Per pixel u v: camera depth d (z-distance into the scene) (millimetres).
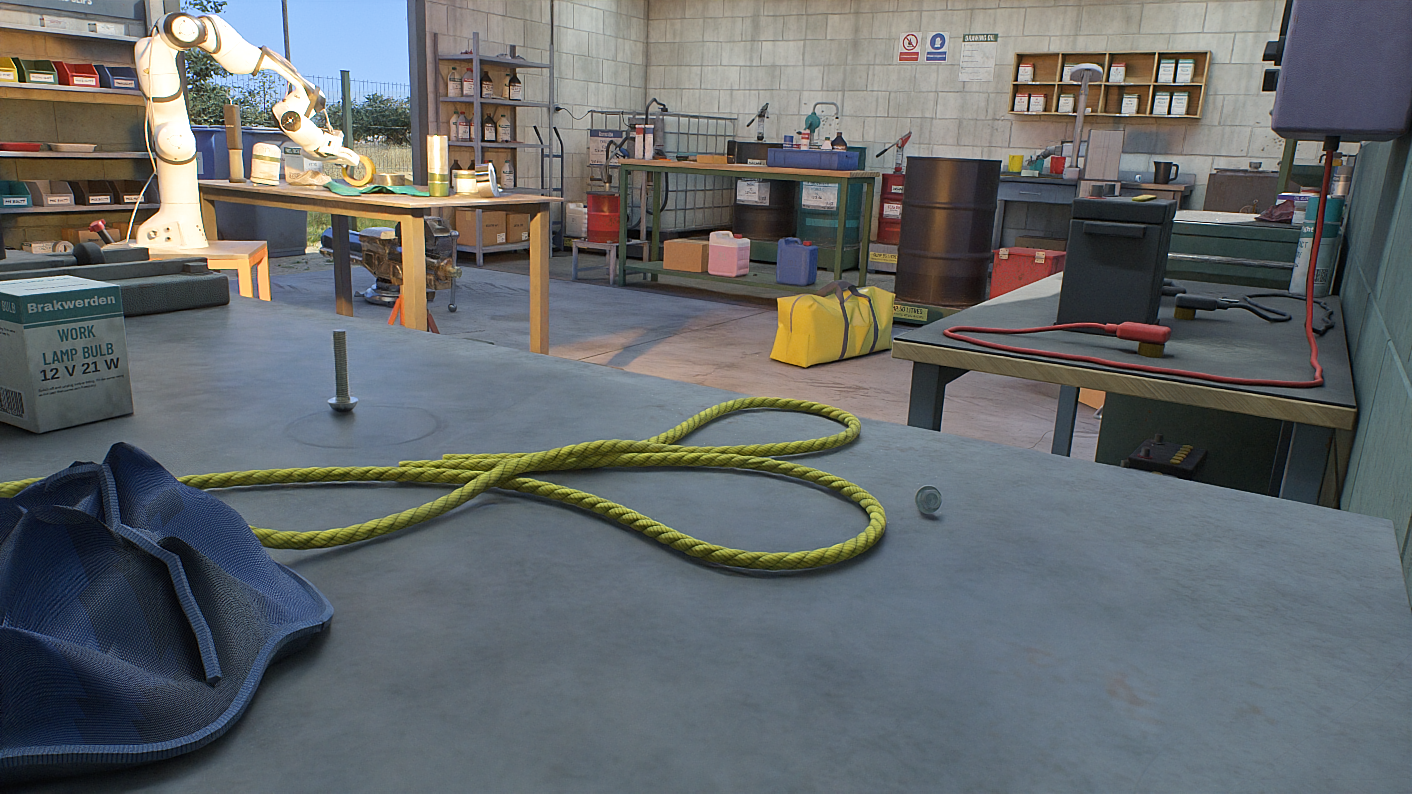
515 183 8625
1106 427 2518
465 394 591
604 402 587
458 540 379
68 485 302
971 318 1552
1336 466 1303
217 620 269
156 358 646
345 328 768
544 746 254
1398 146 1350
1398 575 385
